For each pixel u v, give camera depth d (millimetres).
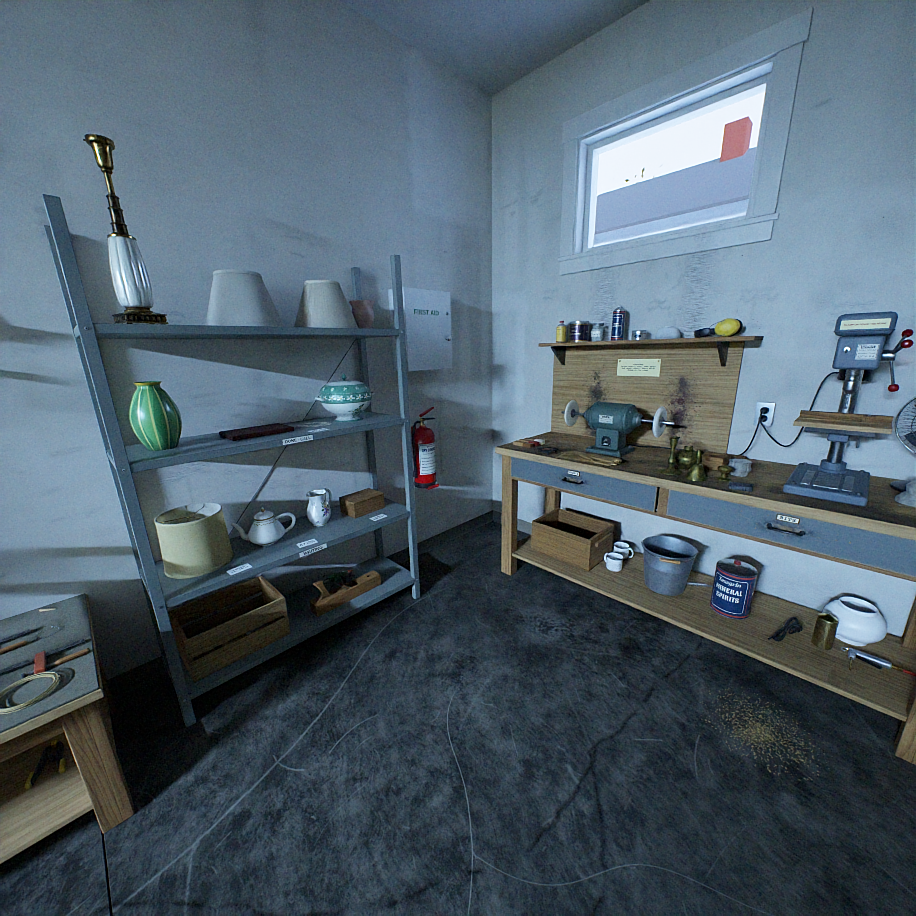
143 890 1105
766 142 1719
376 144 2119
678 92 1893
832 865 1118
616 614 2185
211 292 1554
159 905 1073
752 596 1862
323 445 2210
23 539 1454
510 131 2563
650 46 1952
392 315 2336
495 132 2640
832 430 1465
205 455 1465
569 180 2345
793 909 1033
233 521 1950
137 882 1122
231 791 1350
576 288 2470
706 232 1933
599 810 1265
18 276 1336
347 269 2128
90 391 1480
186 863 1161
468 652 1940
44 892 1106
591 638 2011
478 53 2228
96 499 1577
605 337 2405
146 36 1447
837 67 1547
